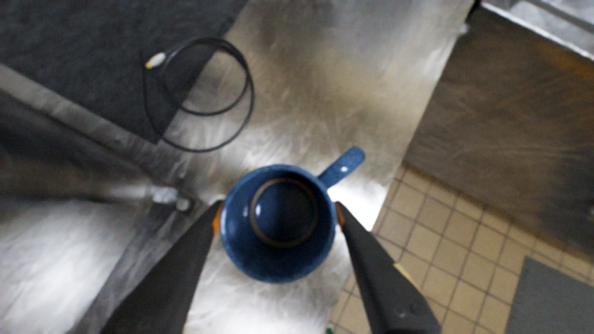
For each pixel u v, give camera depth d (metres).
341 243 0.281
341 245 0.281
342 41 0.325
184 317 0.100
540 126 0.511
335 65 0.318
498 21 0.363
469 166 0.826
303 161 0.295
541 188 0.732
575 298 1.158
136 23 0.309
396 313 0.094
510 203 0.940
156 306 0.091
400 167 1.230
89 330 0.253
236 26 0.320
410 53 0.327
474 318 1.128
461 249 1.178
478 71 0.461
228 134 0.295
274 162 0.293
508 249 1.190
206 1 0.319
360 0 0.337
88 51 0.299
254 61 0.313
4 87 0.290
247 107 0.302
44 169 0.118
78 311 0.180
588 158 0.528
